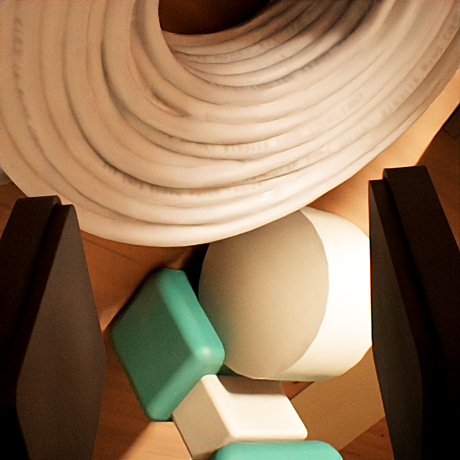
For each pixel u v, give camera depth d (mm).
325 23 258
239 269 343
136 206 246
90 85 212
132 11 210
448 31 256
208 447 330
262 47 264
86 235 334
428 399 82
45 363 97
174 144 241
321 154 269
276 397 356
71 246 113
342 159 276
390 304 100
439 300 87
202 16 288
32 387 91
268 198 271
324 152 269
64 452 101
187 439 339
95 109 216
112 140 226
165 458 484
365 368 516
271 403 351
